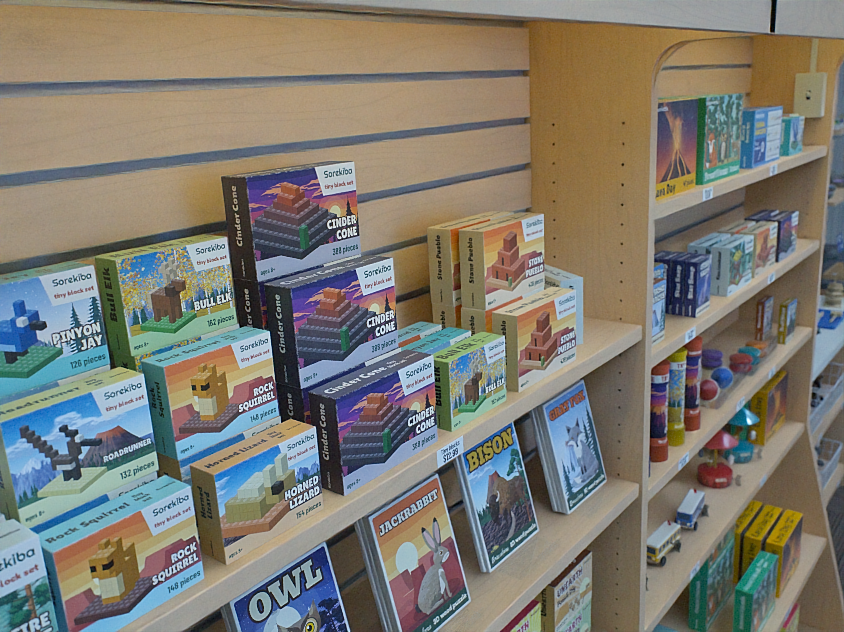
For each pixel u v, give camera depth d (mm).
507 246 1071
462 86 1187
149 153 799
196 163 844
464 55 1181
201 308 757
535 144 1352
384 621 989
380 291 881
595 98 1265
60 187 733
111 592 606
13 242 706
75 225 749
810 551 2332
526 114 1335
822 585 2440
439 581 1041
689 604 2017
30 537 551
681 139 1376
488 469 1167
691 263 1526
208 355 709
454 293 1076
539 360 1078
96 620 599
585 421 1358
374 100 1043
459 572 1072
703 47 1907
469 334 1028
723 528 1829
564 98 1298
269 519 725
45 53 707
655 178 1259
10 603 545
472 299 1059
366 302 865
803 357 2309
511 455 1213
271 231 811
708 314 1568
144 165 810
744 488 2000
